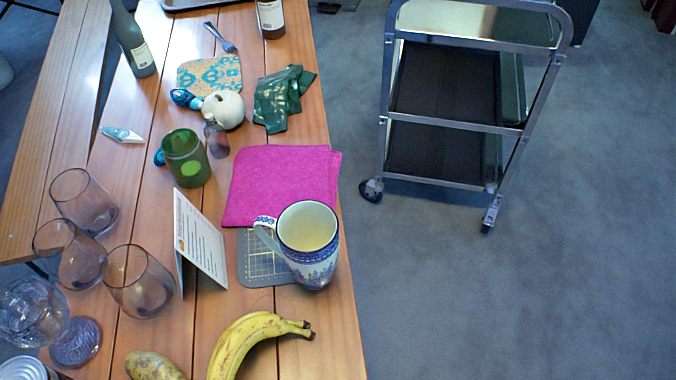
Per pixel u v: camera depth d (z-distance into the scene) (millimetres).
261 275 701
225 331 615
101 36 1690
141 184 829
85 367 618
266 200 780
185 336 645
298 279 642
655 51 2272
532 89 2095
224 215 767
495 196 1504
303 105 945
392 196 1734
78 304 680
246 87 990
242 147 877
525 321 1404
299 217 634
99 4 1852
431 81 1440
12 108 2167
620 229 1598
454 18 1153
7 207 1181
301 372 609
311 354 624
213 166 849
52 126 1378
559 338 1362
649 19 2469
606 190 1711
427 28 1114
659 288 1444
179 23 1170
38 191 1212
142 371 582
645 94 2056
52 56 1626
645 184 1721
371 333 1404
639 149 1838
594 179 1747
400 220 1664
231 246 739
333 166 831
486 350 1353
